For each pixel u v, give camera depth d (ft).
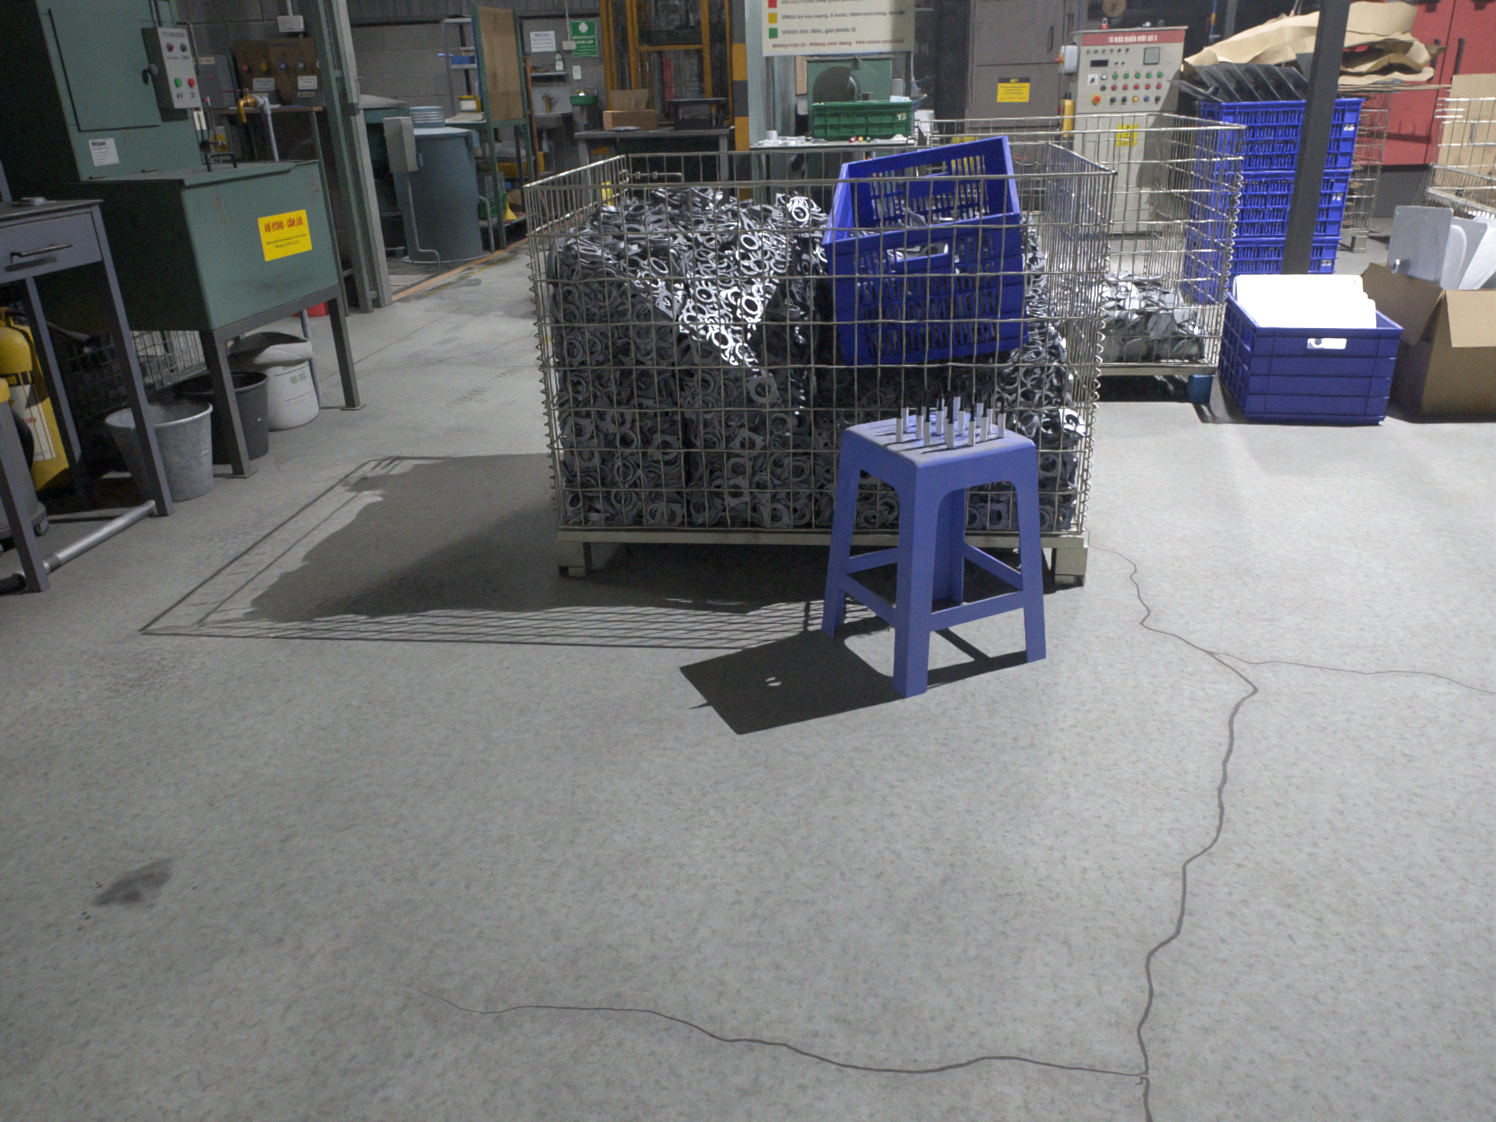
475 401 13.797
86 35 10.369
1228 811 5.778
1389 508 9.561
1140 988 4.692
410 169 23.424
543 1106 4.247
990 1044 4.448
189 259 10.538
